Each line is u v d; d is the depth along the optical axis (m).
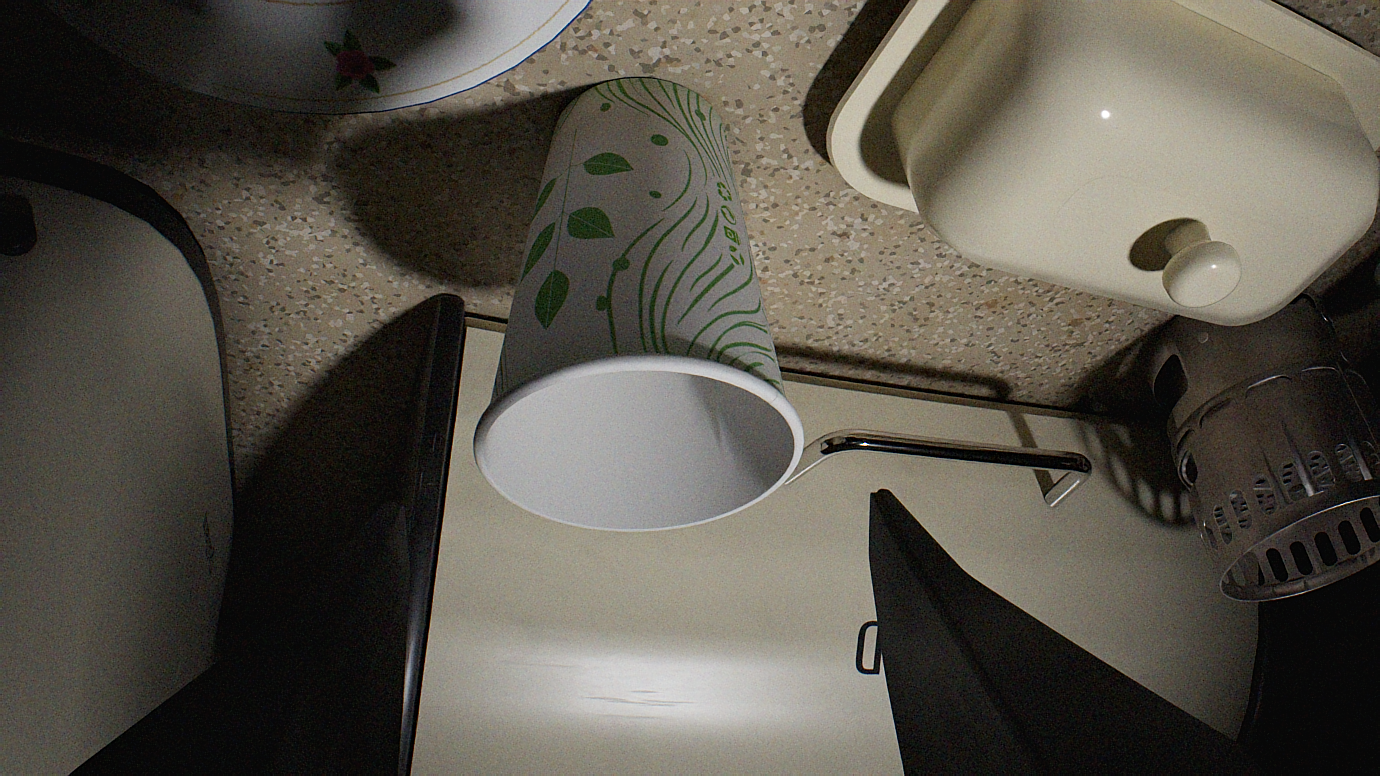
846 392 0.429
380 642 0.122
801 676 0.367
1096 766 0.100
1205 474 0.425
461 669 0.305
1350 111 0.363
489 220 0.337
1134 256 0.327
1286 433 0.411
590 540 0.339
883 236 0.387
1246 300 0.358
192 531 0.303
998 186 0.295
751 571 0.367
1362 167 0.343
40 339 0.235
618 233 0.261
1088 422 0.492
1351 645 0.840
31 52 0.250
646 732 0.334
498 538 0.322
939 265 0.406
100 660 0.216
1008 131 0.290
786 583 0.373
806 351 0.423
